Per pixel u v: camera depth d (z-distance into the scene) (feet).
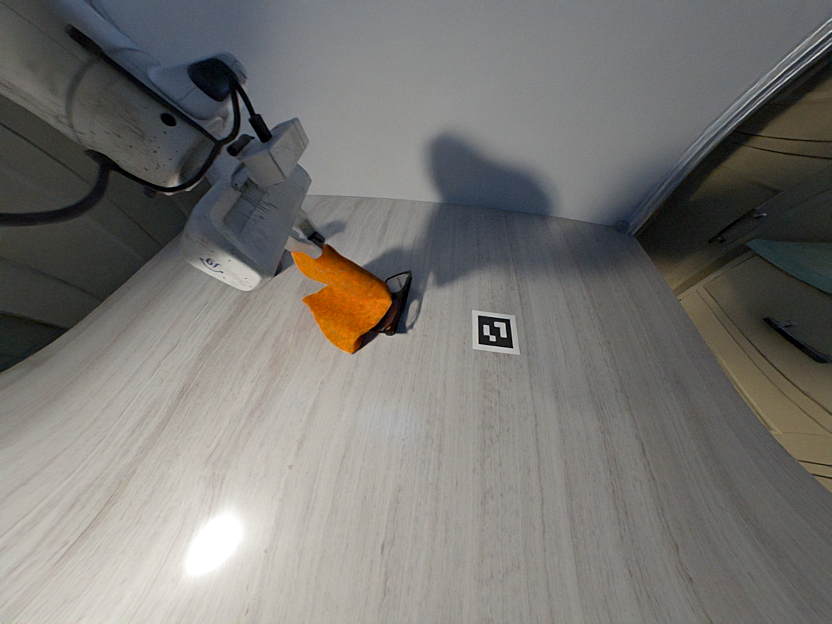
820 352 1.284
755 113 1.801
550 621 0.588
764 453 0.850
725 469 0.815
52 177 1.558
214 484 0.791
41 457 0.813
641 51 1.003
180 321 1.250
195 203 2.779
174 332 1.203
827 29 0.911
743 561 0.665
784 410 1.379
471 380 1.074
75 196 1.659
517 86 1.243
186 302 1.339
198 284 1.433
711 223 2.064
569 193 1.760
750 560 0.667
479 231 1.785
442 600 0.624
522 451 0.893
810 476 0.809
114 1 1.133
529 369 1.107
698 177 2.196
